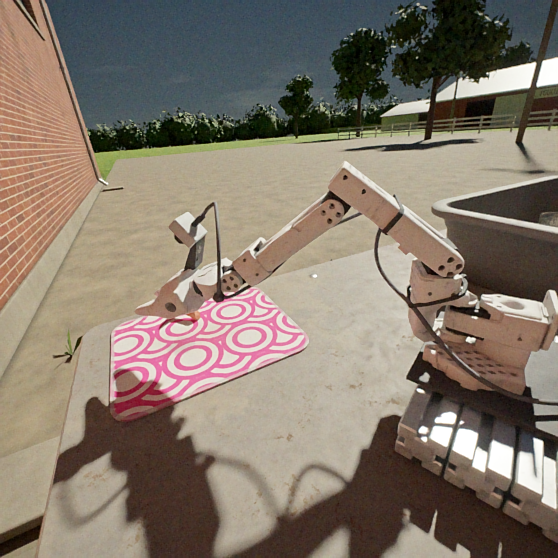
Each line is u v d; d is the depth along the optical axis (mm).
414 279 307
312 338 452
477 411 269
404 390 351
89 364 433
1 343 1586
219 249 317
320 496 255
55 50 6660
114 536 239
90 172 7318
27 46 4244
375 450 288
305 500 253
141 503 260
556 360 310
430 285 282
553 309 258
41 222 2811
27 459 1045
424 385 297
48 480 972
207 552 226
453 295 283
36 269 2321
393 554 217
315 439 303
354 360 402
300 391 360
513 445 240
